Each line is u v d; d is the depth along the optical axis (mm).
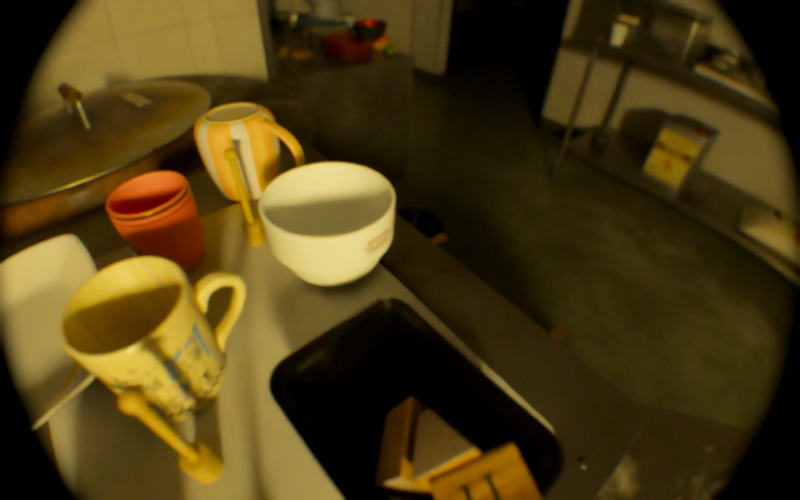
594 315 1457
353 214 380
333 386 266
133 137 487
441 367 255
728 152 1901
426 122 2870
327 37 1546
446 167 2332
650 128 2233
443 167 2331
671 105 2067
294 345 292
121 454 217
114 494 196
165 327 190
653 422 255
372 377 273
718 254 1783
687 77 1418
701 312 1476
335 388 265
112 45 826
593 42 1686
